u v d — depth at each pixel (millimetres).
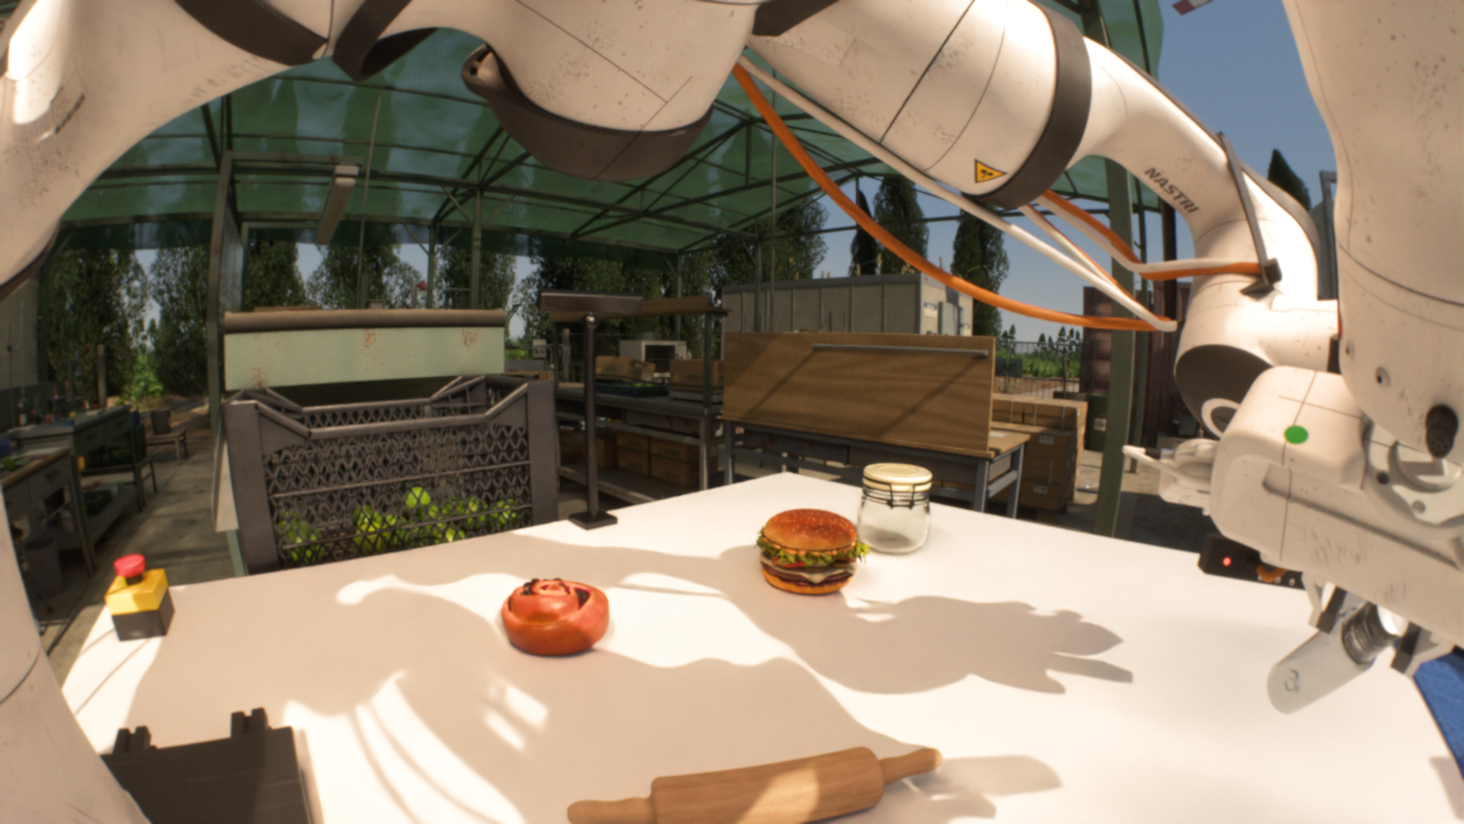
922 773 290
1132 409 6688
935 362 1955
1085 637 464
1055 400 3913
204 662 312
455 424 751
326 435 605
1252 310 202
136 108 80
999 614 537
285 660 360
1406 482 79
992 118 189
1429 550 71
